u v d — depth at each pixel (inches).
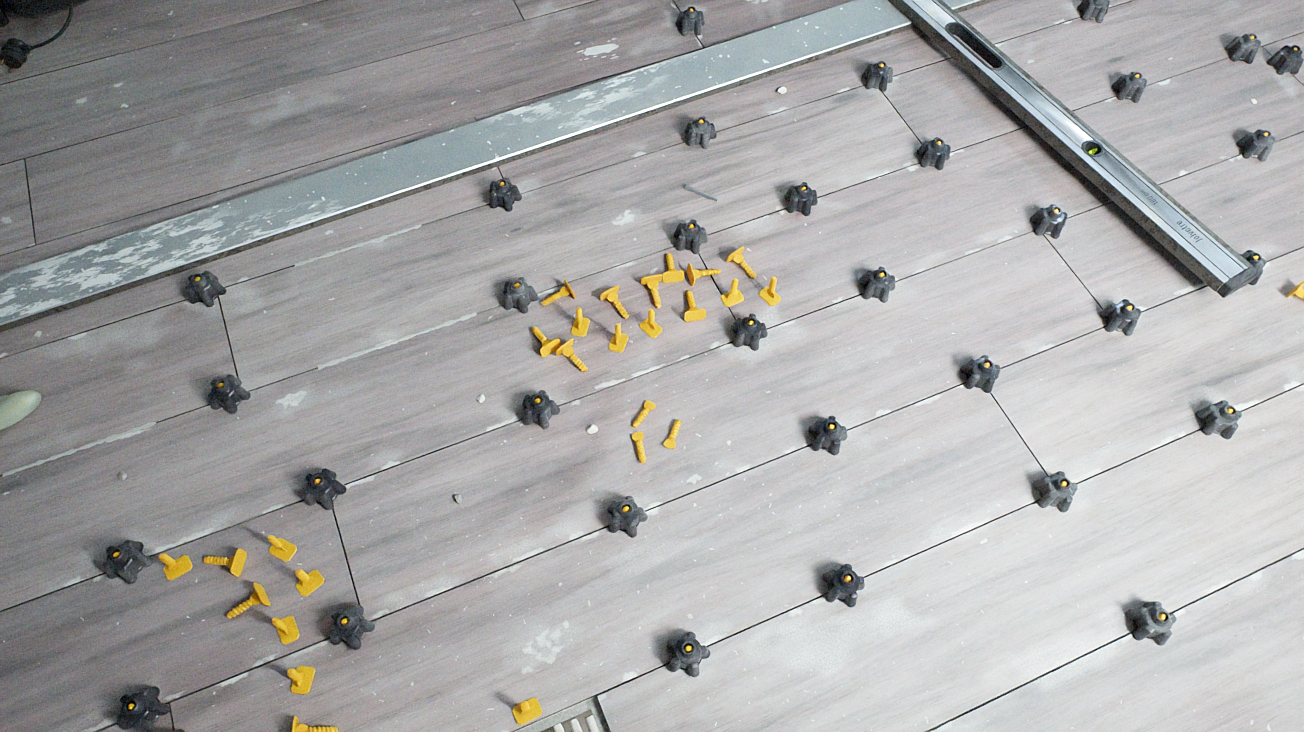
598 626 47.72
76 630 47.33
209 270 58.49
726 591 48.70
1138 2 72.01
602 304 57.55
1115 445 53.15
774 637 47.55
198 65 67.47
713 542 50.02
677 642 46.21
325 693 45.94
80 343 55.75
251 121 64.81
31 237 59.62
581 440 52.93
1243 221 61.37
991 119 65.69
